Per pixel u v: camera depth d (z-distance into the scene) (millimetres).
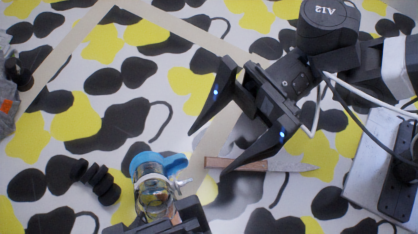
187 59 672
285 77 404
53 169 554
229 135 614
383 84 382
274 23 735
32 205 524
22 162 552
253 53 694
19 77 576
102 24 689
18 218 512
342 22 355
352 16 359
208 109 427
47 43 657
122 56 661
